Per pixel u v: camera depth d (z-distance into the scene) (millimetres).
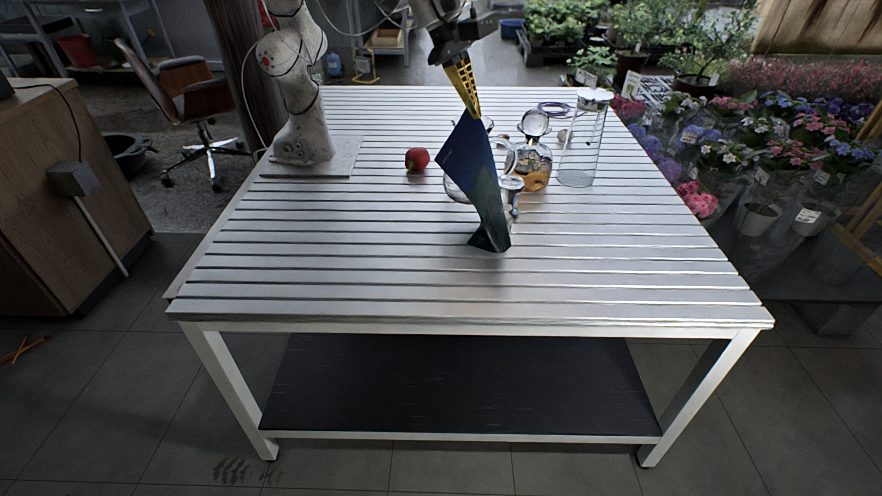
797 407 1539
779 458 1399
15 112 1520
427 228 1126
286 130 1341
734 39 2800
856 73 3045
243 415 1186
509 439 1252
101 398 1562
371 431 1234
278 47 1111
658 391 1588
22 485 1331
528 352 1440
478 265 1014
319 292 944
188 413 1518
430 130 1604
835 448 1425
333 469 1370
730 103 2007
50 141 1662
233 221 1149
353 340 1478
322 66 4448
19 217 1547
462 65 850
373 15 5444
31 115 1584
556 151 1468
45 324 1832
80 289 1811
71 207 1760
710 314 896
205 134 2722
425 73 4443
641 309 906
